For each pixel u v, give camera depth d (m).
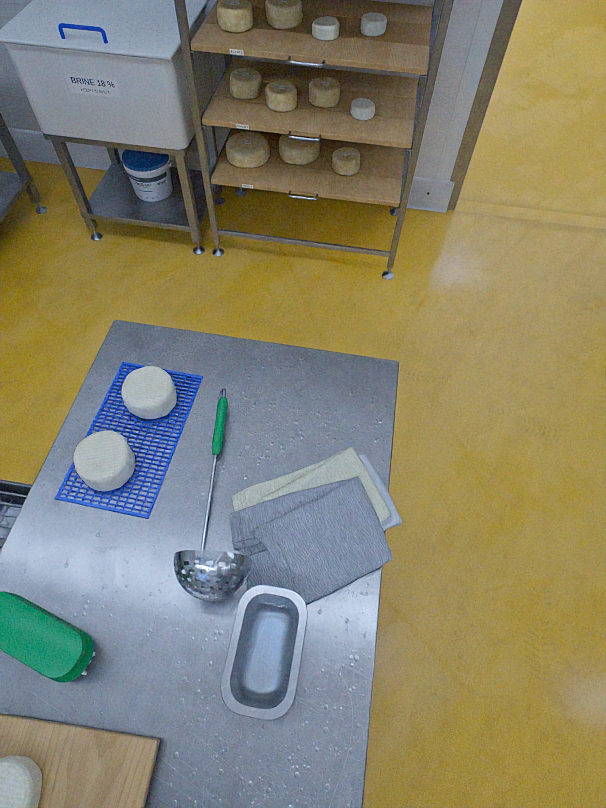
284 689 0.724
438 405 2.086
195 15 1.919
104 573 0.845
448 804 1.386
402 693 1.526
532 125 3.255
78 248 2.542
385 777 1.415
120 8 1.937
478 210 2.777
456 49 2.134
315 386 1.058
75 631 0.731
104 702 0.746
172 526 0.891
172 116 1.937
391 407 1.034
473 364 2.204
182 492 0.925
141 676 0.765
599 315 2.377
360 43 1.773
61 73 1.867
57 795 0.663
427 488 1.886
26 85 1.929
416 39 1.800
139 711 0.741
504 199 2.834
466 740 1.466
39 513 0.898
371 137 1.922
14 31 1.815
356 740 0.728
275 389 1.052
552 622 1.644
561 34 3.980
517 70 3.647
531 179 2.941
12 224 2.628
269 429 1.000
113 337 1.116
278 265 2.509
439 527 1.807
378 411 1.029
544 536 1.798
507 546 1.775
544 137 3.183
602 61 3.751
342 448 0.981
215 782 0.698
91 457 0.897
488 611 1.658
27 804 0.630
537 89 3.506
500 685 1.544
